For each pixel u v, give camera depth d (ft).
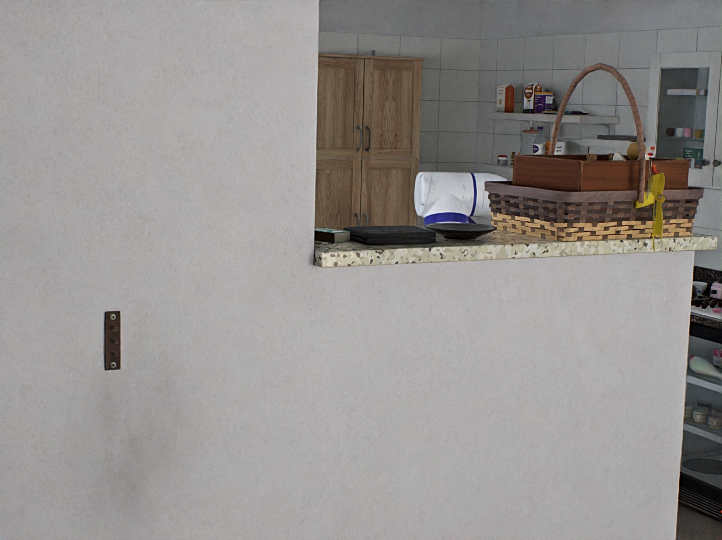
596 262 6.038
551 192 5.840
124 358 4.960
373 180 22.850
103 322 4.897
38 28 4.613
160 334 5.018
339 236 5.569
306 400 5.384
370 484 5.605
